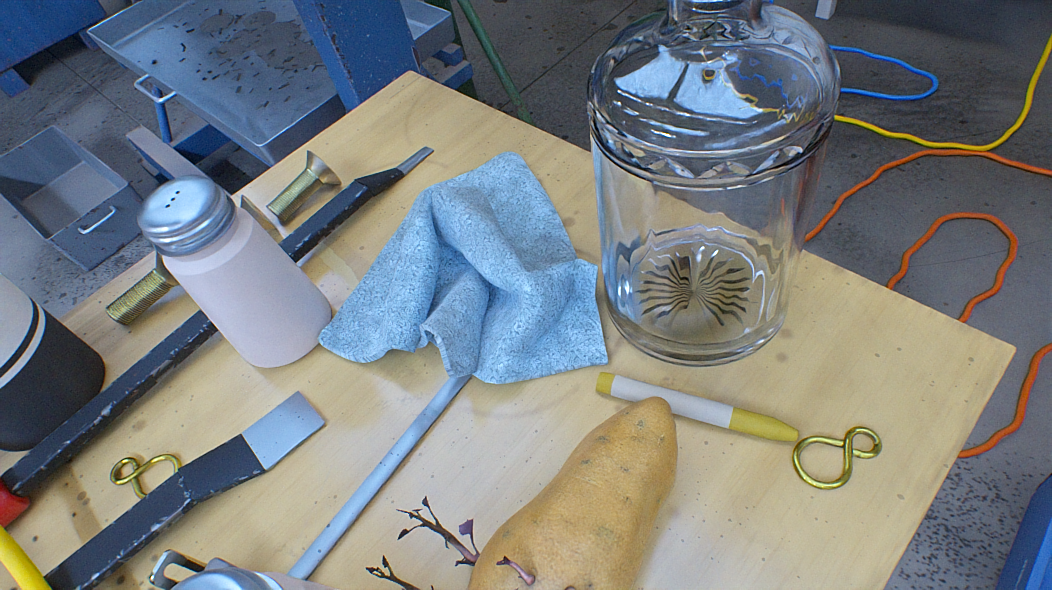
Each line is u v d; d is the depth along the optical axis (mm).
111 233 1642
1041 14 1669
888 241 1306
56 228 1777
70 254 1587
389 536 282
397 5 983
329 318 356
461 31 2087
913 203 1355
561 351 320
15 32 2212
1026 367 1099
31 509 320
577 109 1737
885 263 1274
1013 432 1036
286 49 1311
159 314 389
